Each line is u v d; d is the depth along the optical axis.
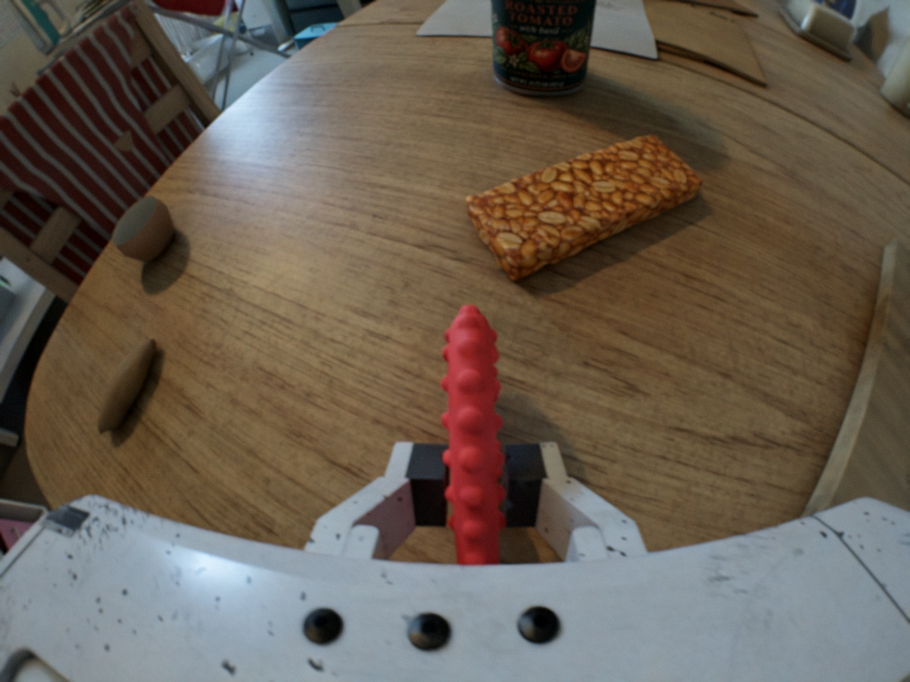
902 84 0.195
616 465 0.119
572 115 0.199
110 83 0.288
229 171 0.212
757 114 0.199
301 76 0.262
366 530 0.067
